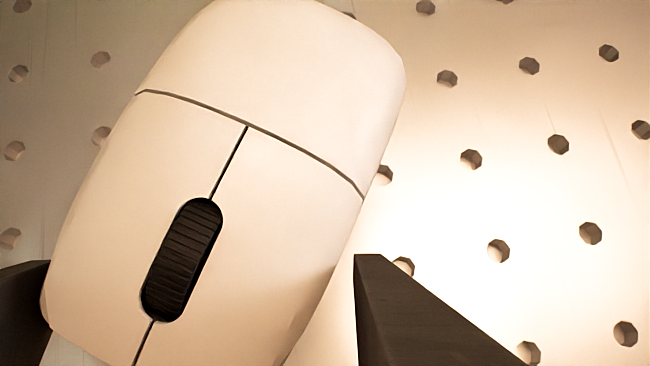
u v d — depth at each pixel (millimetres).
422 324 65
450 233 255
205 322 97
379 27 298
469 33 296
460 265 249
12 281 99
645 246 251
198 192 100
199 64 110
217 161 101
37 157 272
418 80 285
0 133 278
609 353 233
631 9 301
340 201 107
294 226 102
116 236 98
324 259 105
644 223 255
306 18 123
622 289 244
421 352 56
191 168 101
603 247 251
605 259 249
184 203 100
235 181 101
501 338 237
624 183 262
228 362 98
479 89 283
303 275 102
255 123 105
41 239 257
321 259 105
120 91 286
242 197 100
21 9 316
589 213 257
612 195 260
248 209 100
